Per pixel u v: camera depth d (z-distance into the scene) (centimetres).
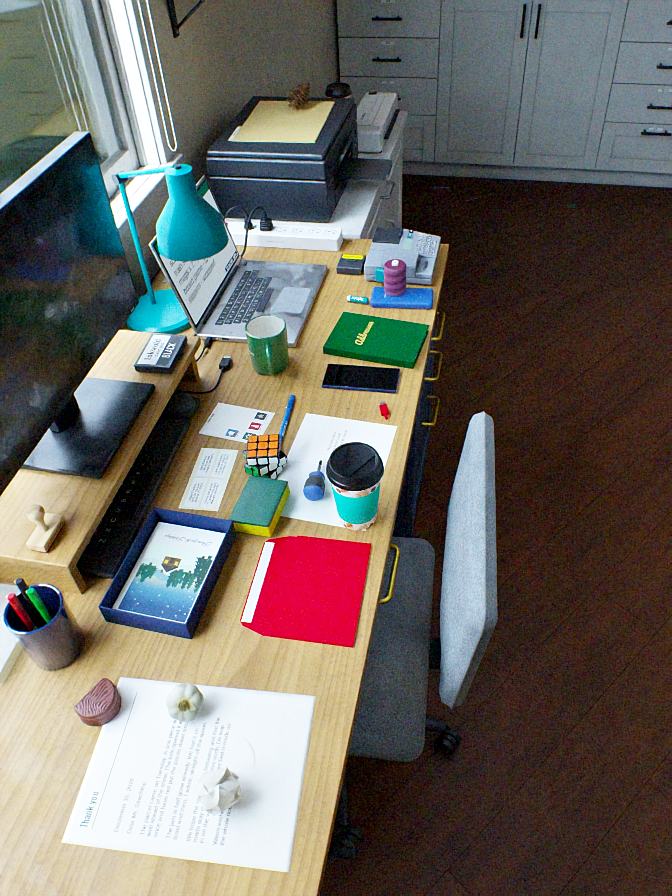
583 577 193.7
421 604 138.7
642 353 261.4
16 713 95.6
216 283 162.9
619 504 211.2
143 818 85.4
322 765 89.0
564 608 187.2
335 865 146.5
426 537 206.0
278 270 171.0
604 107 328.3
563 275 301.1
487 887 142.2
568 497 214.1
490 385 252.5
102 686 94.7
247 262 174.1
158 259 142.0
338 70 347.7
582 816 150.8
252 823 84.4
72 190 109.2
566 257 311.3
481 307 287.0
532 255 313.7
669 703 167.4
